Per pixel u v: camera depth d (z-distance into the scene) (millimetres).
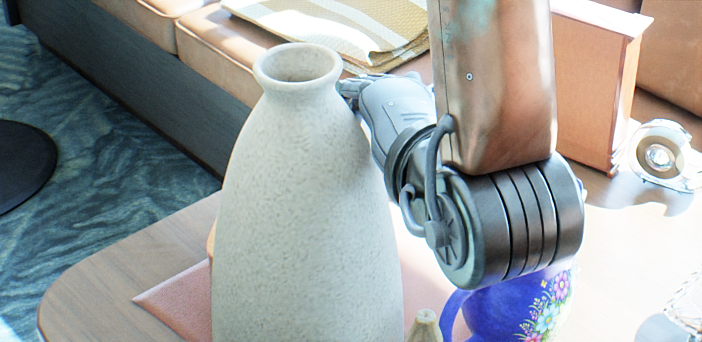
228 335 646
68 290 808
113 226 1928
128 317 787
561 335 809
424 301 830
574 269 757
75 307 792
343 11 1822
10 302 1727
